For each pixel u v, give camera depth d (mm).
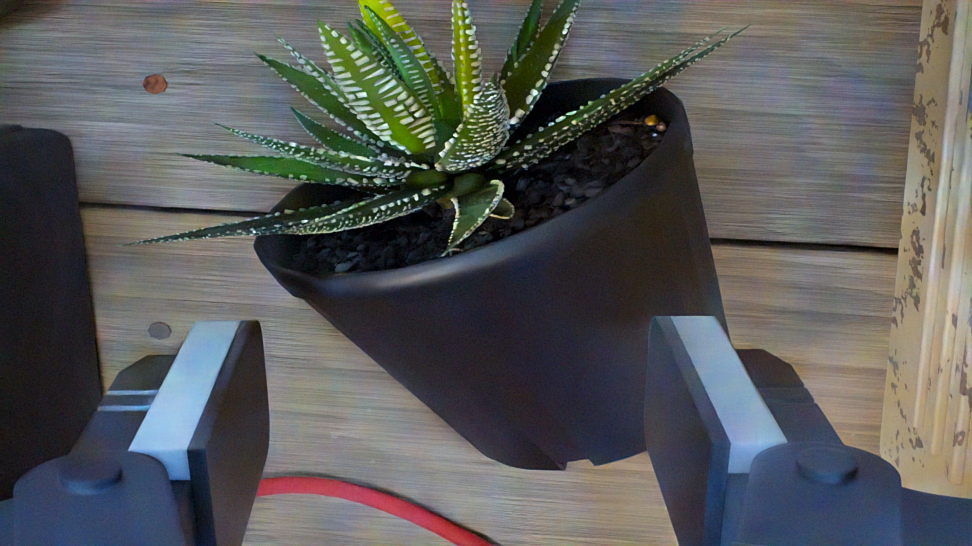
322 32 227
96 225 324
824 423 128
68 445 313
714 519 120
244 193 317
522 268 221
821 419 129
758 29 292
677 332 143
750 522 101
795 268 309
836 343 314
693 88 298
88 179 320
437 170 250
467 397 252
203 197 318
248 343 141
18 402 287
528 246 219
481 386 247
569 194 246
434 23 300
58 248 306
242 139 313
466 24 236
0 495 279
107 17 307
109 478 106
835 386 317
